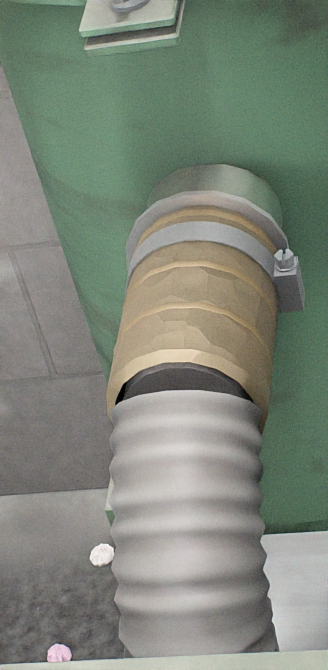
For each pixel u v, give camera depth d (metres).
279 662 0.299
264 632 0.581
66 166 0.721
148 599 0.569
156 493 0.570
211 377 0.594
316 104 0.672
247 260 0.640
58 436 1.968
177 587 0.565
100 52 0.578
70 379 1.900
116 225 0.724
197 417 0.577
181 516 0.567
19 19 0.673
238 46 0.645
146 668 0.305
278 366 0.757
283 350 0.751
